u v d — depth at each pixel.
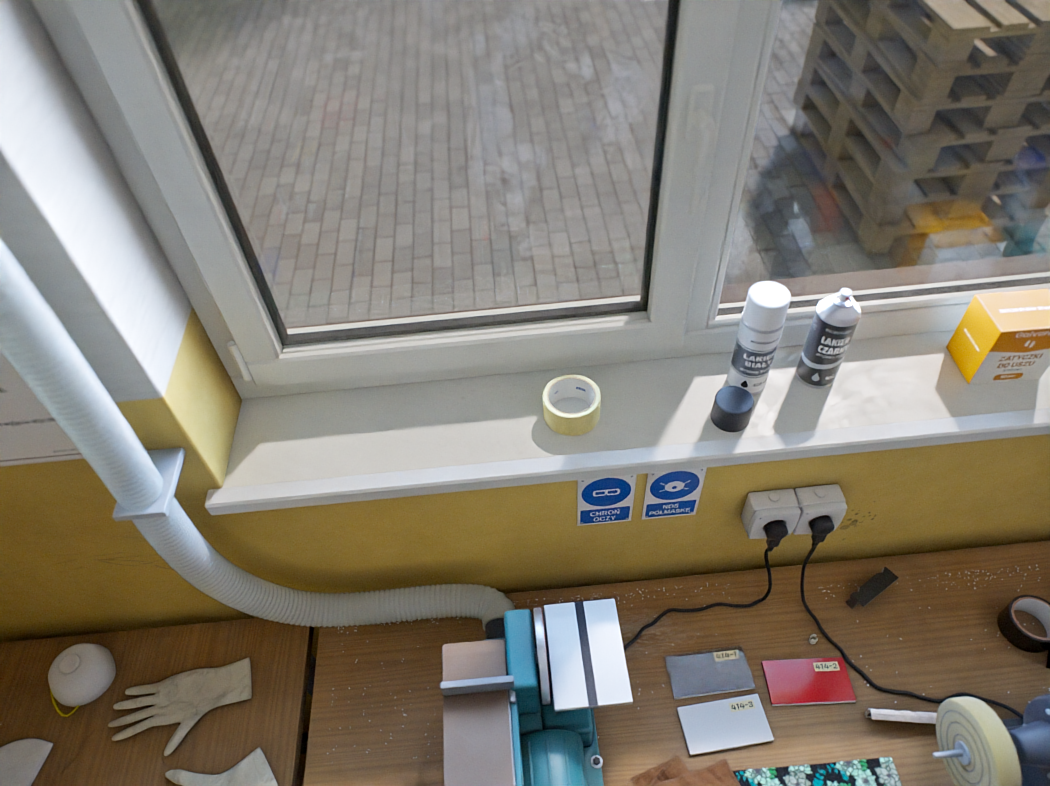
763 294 1.095
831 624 1.392
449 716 1.091
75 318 0.880
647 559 1.452
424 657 1.399
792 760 1.242
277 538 1.289
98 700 1.382
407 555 1.369
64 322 0.883
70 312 0.872
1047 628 1.356
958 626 1.375
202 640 1.448
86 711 1.370
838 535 1.437
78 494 1.148
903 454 1.237
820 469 1.253
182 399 1.054
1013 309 1.147
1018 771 0.991
